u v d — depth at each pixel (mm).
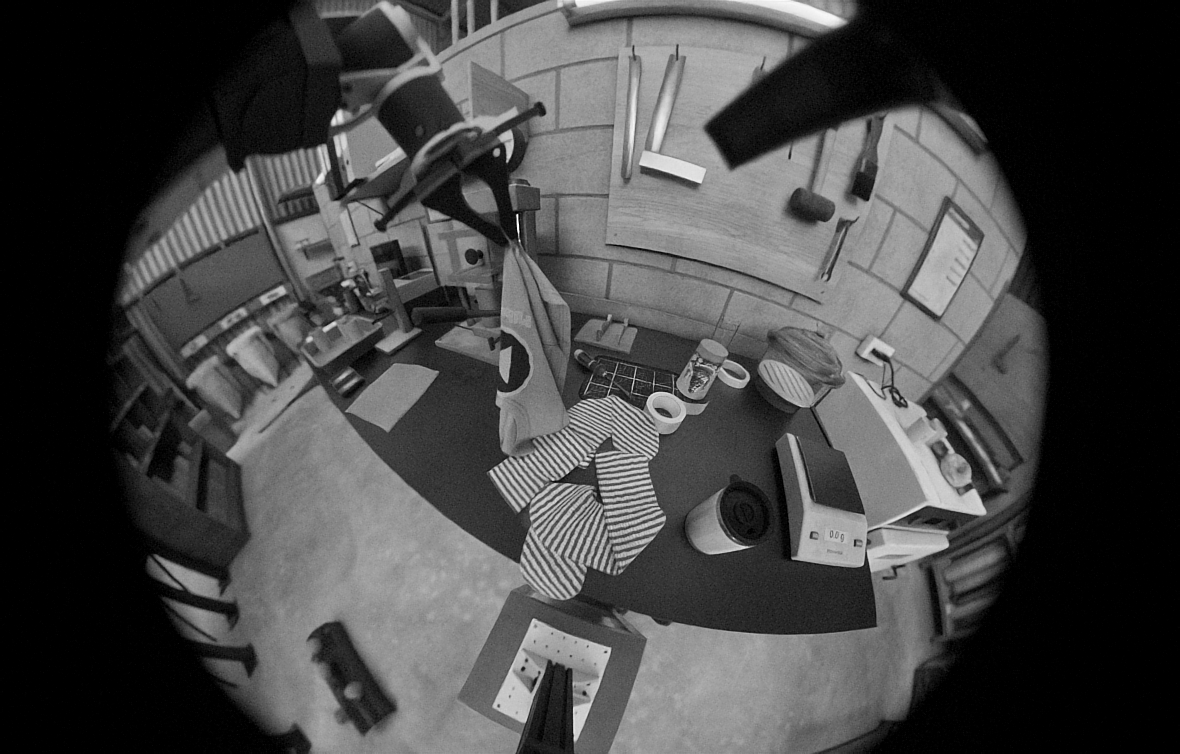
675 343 643
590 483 315
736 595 178
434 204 125
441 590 612
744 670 346
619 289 679
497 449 352
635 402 444
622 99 298
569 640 304
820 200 240
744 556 216
